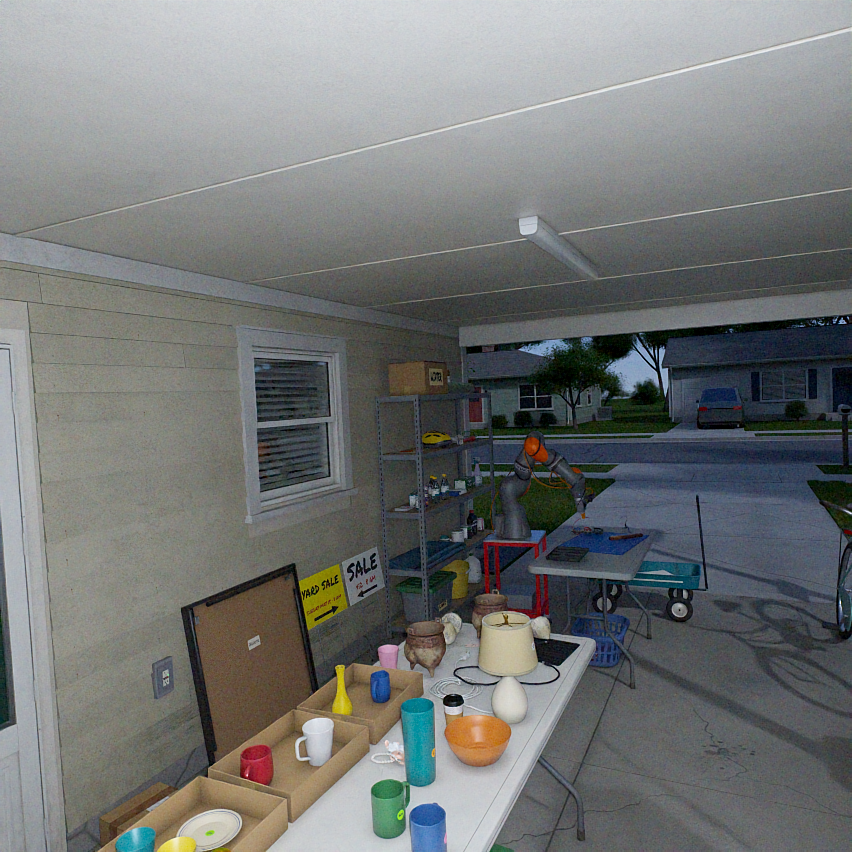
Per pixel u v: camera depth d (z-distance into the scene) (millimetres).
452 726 1871
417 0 1090
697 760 3027
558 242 2730
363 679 2321
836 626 4118
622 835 2541
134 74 1286
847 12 1184
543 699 2148
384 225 2474
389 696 2178
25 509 2384
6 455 2307
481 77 1362
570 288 4174
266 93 1389
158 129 1541
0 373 2294
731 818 2611
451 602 5083
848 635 4194
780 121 1664
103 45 1179
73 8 1068
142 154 1686
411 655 2370
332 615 4071
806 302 4888
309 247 2765
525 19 1159
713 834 2523
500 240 2798
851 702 3504
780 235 2950
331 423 4294
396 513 4673
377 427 4697
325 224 2423
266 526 3626
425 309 4837
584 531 4600
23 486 2379
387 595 4745
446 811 1589
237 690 3243
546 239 2573
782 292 4814
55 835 2459
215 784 1638
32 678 2373
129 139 1590
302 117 1513
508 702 1985
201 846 1479
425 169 1892
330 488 4204
